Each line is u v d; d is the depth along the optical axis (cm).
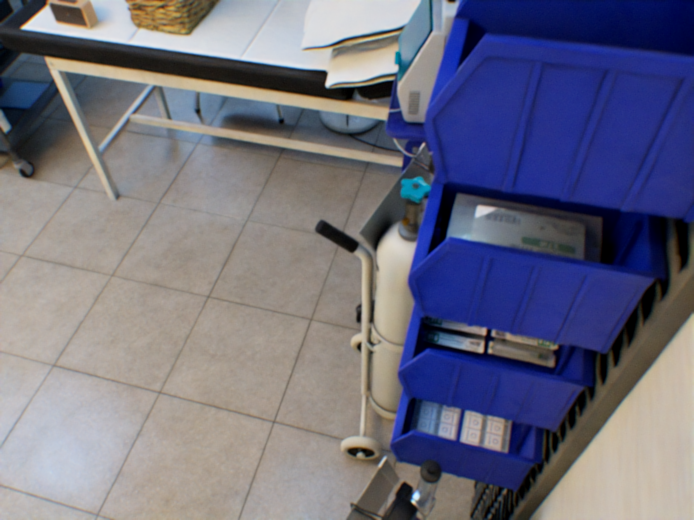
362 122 272.7
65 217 242.1
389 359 153.2
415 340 74.0
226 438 181.7
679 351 48.0
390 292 130.9
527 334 58.7
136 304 214.0
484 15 49.0
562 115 39.1
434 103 40.8
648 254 49.8
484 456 83.6
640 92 36.4
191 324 208.1
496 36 36.2
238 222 238.5
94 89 297.9
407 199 116.2
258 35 184.8
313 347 201.3
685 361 46.5
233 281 219.8
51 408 189.1
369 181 251.9
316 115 281.1
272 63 174.9
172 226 237.8
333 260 225.1
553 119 39.5
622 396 58.5
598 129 39.2
